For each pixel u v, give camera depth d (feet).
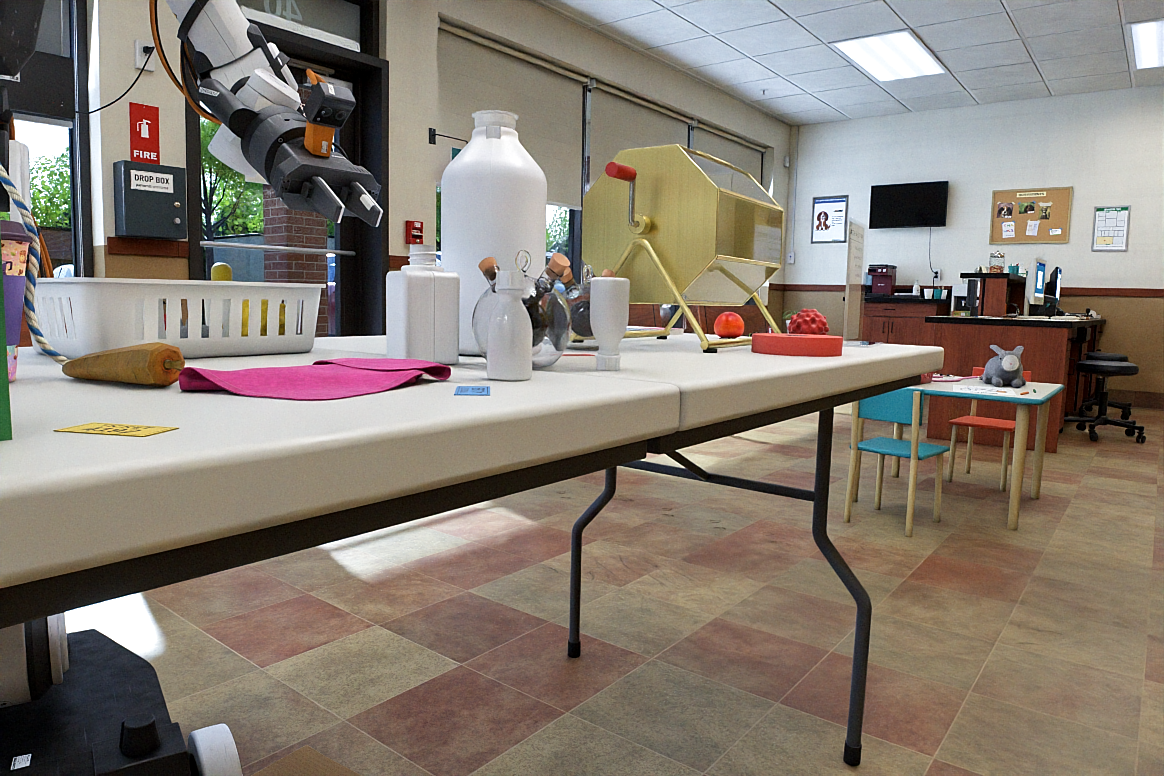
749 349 3.702
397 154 13.714
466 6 14.655
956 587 7.157
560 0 15.873
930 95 22.171
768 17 16.512
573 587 5.566
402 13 13.503
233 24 3.570
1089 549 8.338
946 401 15.171
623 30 17.601
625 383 2.051
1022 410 8.874
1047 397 8.942
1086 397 21.787
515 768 4.256
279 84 3.029
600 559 7.794
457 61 15.057
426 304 2.407
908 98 22.588
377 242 13.645
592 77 18.231
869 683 5.297
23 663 3.329
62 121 9.778
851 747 4.315
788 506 9.986
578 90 18.060
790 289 27.227
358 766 4.228
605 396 1.805
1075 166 21.516
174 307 2.425
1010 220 22.668
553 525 8.937
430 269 2.429
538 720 4.760
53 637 3.467
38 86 9.360
